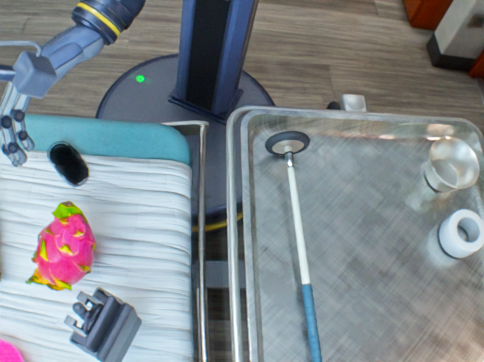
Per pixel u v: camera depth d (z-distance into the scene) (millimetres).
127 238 604
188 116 1361
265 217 533
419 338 485
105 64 1712
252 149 577
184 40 1172
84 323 388
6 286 519
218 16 1073
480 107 1988
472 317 509
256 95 1450
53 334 504
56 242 494
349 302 496
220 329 1296
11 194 592
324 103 1821
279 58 1896
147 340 534
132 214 624
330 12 2102
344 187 575
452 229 539
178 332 552
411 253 543
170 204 643
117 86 1366
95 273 567
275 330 464
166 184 657
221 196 1250
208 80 1260
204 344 572
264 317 470
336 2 2148
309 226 538
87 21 475
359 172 590
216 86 1266
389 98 1902
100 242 591
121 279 571
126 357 515
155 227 620
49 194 609
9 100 443
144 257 594
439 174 607
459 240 533
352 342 471
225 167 1299
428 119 627
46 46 462
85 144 666
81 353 501
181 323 562
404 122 616
